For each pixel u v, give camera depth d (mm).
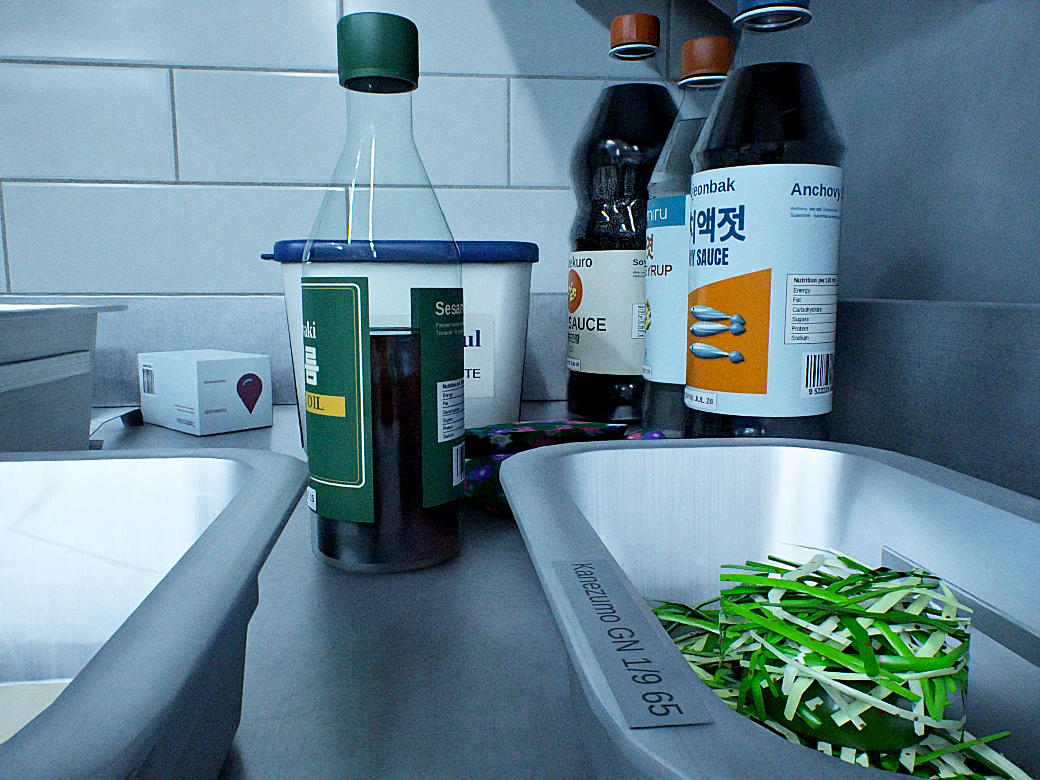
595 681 92
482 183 772
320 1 739
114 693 90
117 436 598
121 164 740
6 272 742
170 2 727
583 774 185
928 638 142
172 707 89
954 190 447
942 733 143
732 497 227
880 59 519
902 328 444
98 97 731
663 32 771
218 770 175
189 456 214
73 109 730
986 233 422
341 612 276
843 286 568
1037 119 387
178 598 117
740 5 410
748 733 82
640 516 224
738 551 227
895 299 489
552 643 252
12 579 209
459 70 757
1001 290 411
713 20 774
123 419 635
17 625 210
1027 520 157
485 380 503
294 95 746
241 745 197
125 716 85
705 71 527
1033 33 389
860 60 543
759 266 395
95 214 743
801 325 398
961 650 136
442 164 767
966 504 174
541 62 764
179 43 732
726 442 232
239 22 734
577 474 217
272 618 272
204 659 101
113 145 737
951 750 137
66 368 336
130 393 738
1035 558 154
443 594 292
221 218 754
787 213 390
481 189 773
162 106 737
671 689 90
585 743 185
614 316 632
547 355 771
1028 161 392
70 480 210
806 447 225
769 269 394
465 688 224
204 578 125
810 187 390
